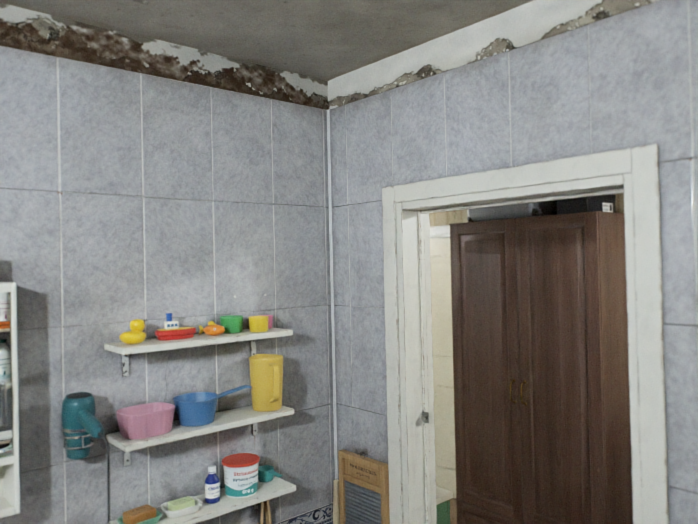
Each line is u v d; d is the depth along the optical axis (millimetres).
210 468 1980
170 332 1894
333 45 2080
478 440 3765
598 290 3168
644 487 1515
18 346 1699
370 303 2290
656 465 1493
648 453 1507
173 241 2013
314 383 2390
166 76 2018
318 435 2398
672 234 1471
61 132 1788
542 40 1731
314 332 2396
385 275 2209
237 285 2170
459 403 3874
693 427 1439
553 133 1707
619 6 1569
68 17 1803
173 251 2012
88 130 1839
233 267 2161
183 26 1886
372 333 2283
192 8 1756
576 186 1657
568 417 3305
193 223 2062
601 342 3174
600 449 3169
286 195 2322
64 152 1792
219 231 2128
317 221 2420
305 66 2292
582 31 1639
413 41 2059
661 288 1483
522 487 3534
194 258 2062
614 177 1577
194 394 2028
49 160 1764
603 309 3193
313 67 2305
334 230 2448
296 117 2362
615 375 3266
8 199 1691
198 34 1951
